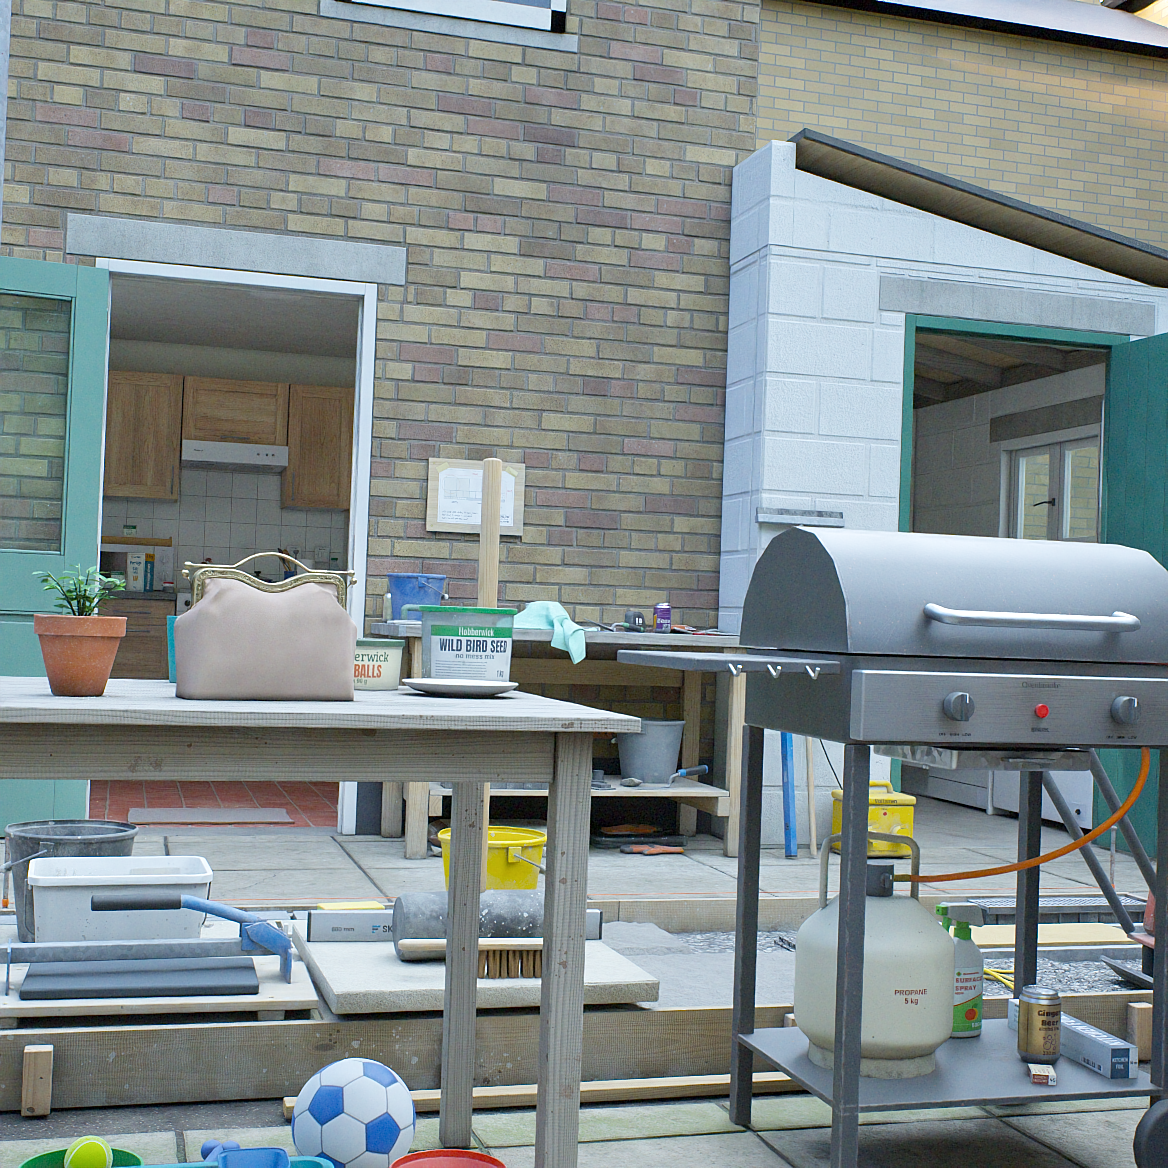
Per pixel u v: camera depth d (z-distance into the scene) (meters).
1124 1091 2.367
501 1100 2.657
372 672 2.324
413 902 2.919
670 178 6.250
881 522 6.050
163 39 5.699
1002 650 2.319
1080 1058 2.505
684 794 5.596
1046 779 3.617
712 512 6.281
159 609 8.664
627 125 6.199
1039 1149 2.546
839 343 6.008
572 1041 1.900
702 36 6.292
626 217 6.192
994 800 7.250
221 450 8.890
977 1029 2.650
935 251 6.125
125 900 2.769
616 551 6.170
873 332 6.049
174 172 5.708
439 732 1.870
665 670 6.147
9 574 5.442
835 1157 2.245
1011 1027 2.714
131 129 5.665
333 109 5.871
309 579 2.018
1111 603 2.401
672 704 6.225
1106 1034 2.509
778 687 2.497
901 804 5.746
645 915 3.993
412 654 5.363
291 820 6.112
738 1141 2.528
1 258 5.436
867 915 2.411
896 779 6.054
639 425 6.199
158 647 8.661
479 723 1.833
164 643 8.662
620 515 6.174
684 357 6.255
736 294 6.230
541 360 6.088
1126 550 2.533
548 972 1.902
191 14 5.729
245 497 9.358
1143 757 2.367
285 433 9.120
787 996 3.144
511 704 2.087
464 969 2.453
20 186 5.559
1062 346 6.346
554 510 6.096
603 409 6.158
